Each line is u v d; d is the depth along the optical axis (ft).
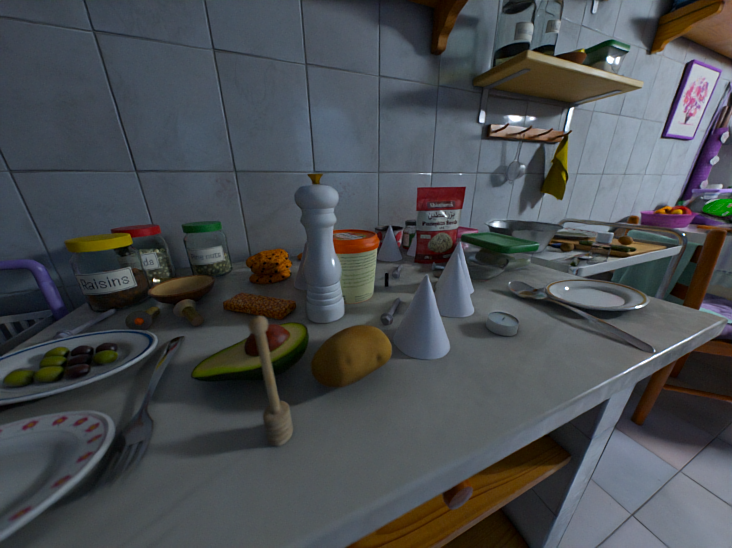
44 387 0.782
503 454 0.645
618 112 3.469
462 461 0.574
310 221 1.009
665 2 3.153
